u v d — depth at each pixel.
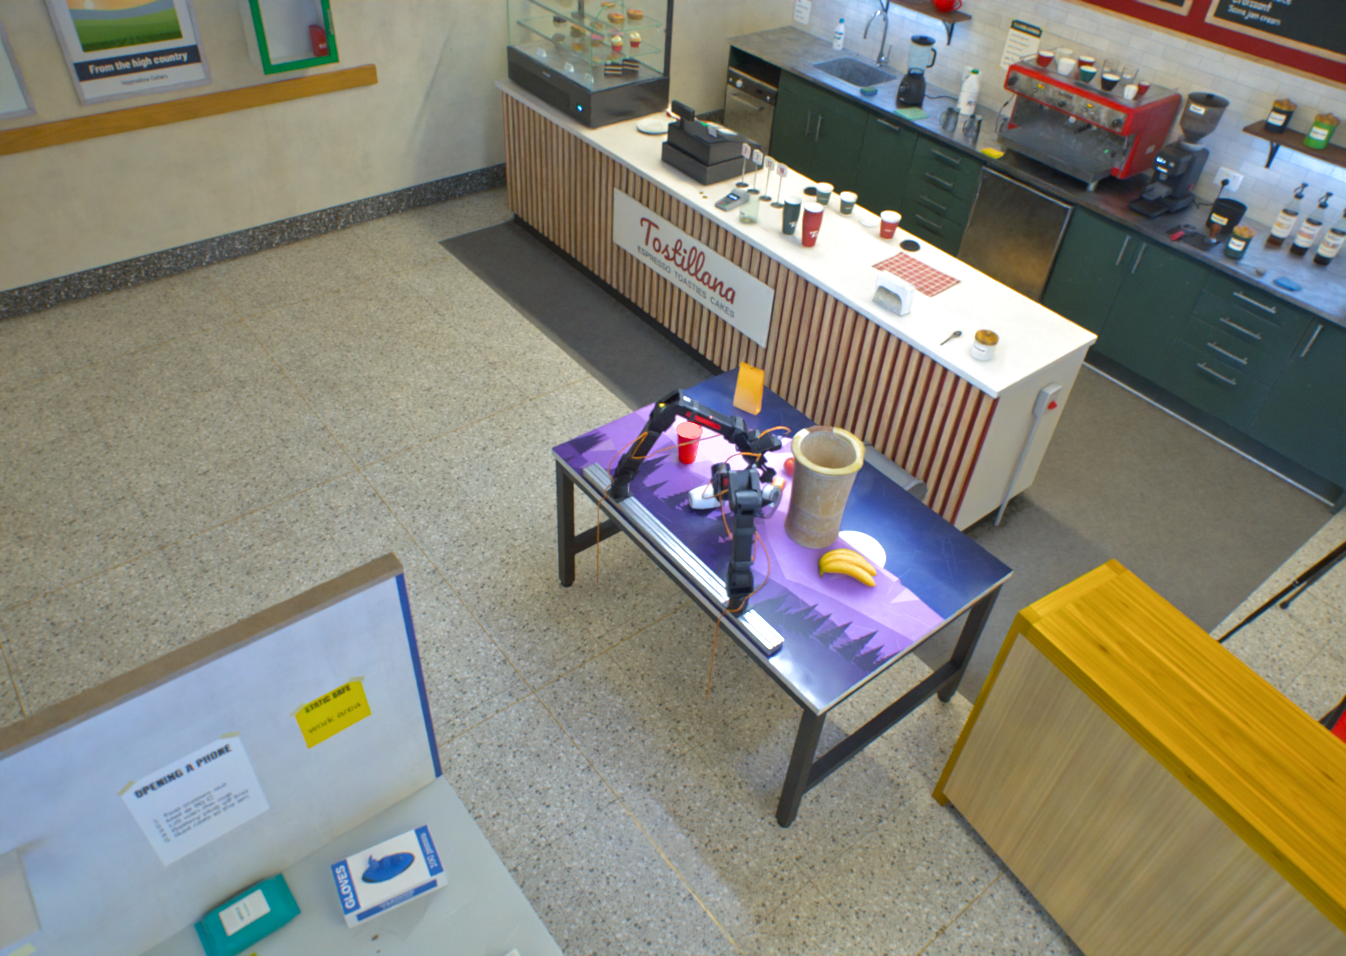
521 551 4.045
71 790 1.604
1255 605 4.065
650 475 3.376
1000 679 2.792
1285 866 2.144
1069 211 4.995
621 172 4.996
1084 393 5.171
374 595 1.810
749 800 3.244
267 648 1.710
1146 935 2.597
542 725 3.416
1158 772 2.380
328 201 5.898
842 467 3.100
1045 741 2.707
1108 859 2.633
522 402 4.808
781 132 6.492
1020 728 2.783
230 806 1.883
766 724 3.477
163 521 4.043
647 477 3.367
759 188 4.710
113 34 4.682
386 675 1.965
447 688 3.508
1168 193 4.806
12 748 1.481
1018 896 3.044
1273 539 4.386
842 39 6.414
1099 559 4.219
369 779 2.131
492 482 4.354
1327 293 4.319
